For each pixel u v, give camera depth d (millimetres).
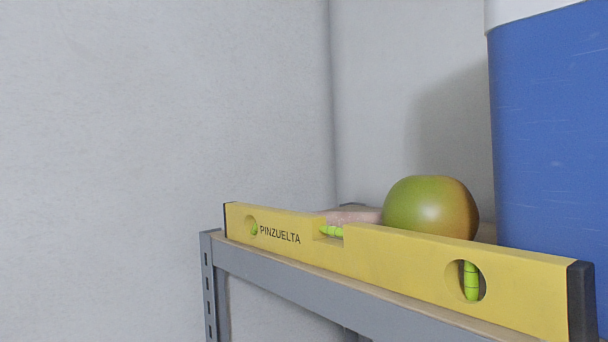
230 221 573
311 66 822
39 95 533
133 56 605
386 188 767
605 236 255
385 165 764
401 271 347
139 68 610
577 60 256
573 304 249
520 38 280
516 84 285
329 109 857
